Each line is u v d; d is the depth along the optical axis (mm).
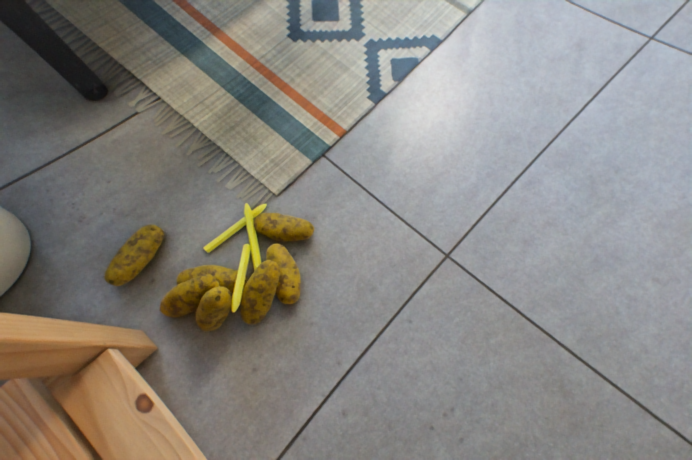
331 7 760
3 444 389
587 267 563
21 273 552
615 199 606
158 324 525
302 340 516
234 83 686
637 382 506
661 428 489
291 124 655
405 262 562
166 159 627
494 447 473
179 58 702
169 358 508
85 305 535
